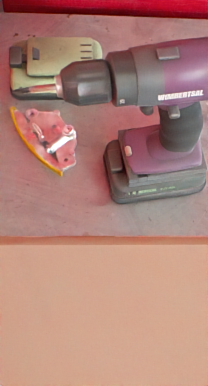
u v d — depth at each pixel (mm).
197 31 1022
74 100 710
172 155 855
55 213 882
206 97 744
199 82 721
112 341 90
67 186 898
